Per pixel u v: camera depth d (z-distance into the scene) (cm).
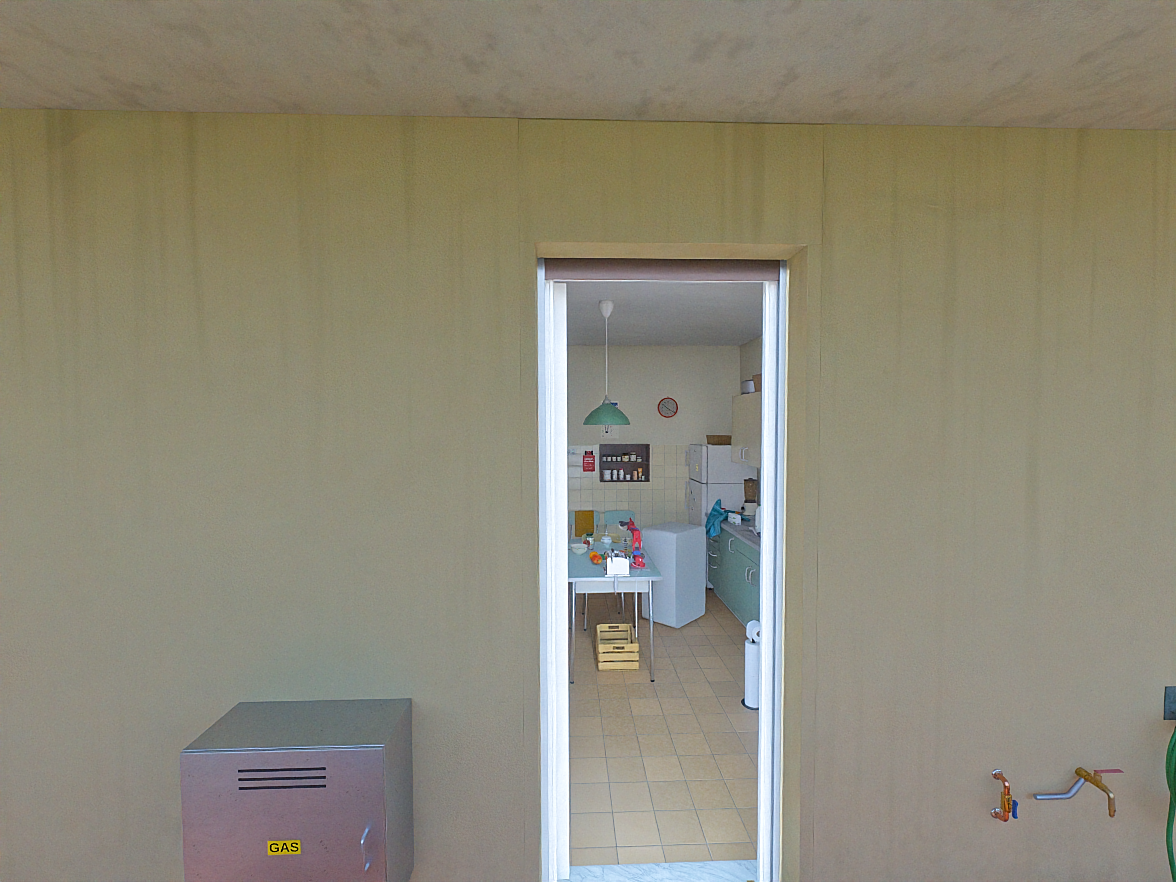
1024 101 155.4
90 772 166.2
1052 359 172.7
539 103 155.5
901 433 171.7
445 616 168.5
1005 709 177.0
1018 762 177.9
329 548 166.2
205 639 165.9
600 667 380.2
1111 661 177.7
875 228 168.7
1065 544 175.4
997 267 170.7
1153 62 138.8
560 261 181.8
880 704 175.2
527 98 153.1
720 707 332.1
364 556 166.7
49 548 162.9
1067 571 175.8
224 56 135.3
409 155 162.2
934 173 168.7
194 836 142.0
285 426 164.1
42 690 164.6
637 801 249.3
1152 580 177.1
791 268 180.2
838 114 161.6
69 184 158.8
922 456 172.3
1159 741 179.6
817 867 176.7
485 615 169.0
